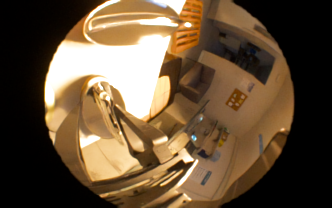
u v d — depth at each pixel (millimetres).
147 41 95
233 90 2257
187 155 98
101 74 101
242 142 2139
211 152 1858
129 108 193
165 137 90
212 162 1682
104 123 119
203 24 1534
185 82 1750
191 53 2042
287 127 556
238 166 1377
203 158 1758
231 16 994
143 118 1143
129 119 94
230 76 2179
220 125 2848
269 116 1427
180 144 1365
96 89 81
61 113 65
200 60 2515
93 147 835
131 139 100
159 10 67
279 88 1208
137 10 53
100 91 76
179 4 92
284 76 957
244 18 812
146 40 93
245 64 4299
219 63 2232
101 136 125
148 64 160
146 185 62
